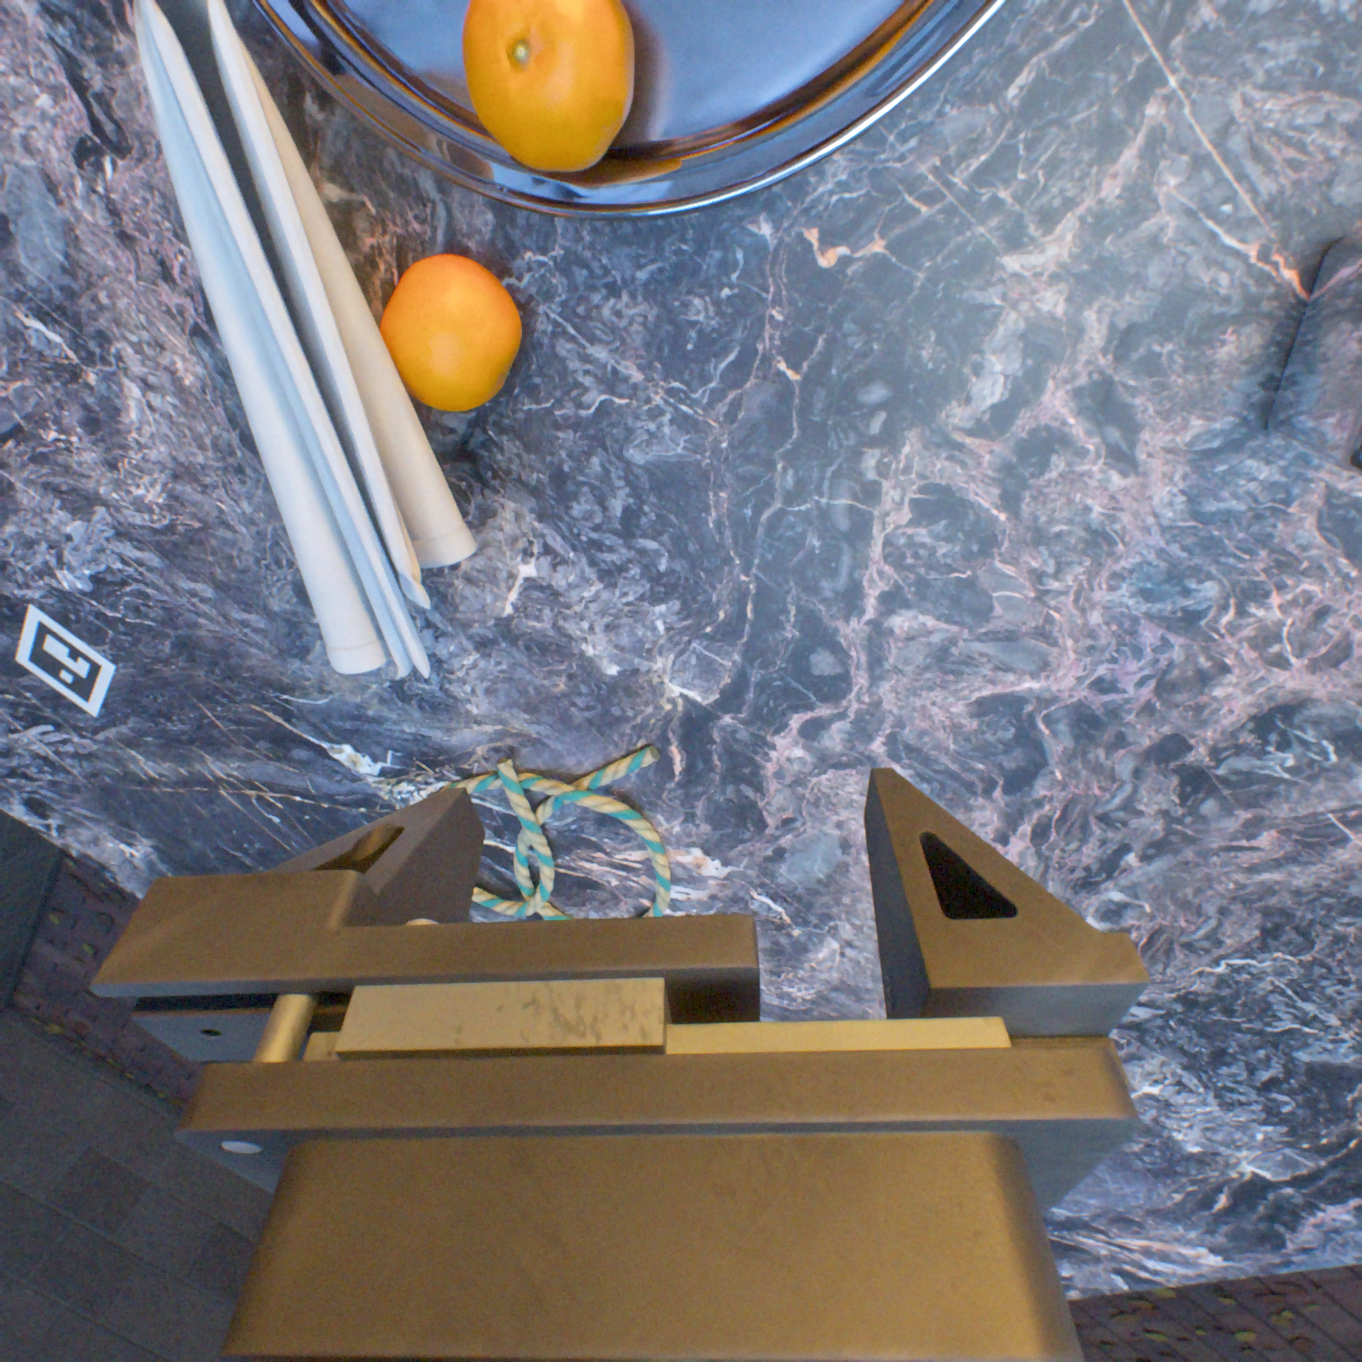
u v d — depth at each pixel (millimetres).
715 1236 72
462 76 280
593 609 393
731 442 329
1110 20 231
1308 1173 491
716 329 306
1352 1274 1769
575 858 503
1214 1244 559
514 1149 80
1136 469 296
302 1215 77
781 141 259
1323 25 221
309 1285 72
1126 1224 573
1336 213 242
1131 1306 2093
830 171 269
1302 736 337
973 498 317
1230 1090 468
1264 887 383
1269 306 259
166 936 99
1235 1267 568
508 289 318
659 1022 87
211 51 251
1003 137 252
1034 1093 76
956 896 132
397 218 314
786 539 347
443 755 481
